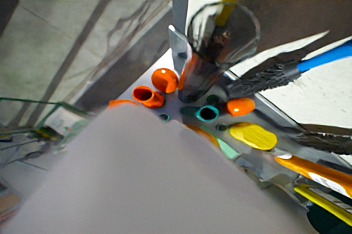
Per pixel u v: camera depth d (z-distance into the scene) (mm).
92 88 1037
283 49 123
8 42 916
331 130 200
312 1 82
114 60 1011
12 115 1018
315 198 292
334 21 84
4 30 900
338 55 75
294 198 188
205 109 233
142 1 942
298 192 334
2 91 976
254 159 318
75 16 922
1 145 1062
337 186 193
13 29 903
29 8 887
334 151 180
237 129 252
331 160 298
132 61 1024
